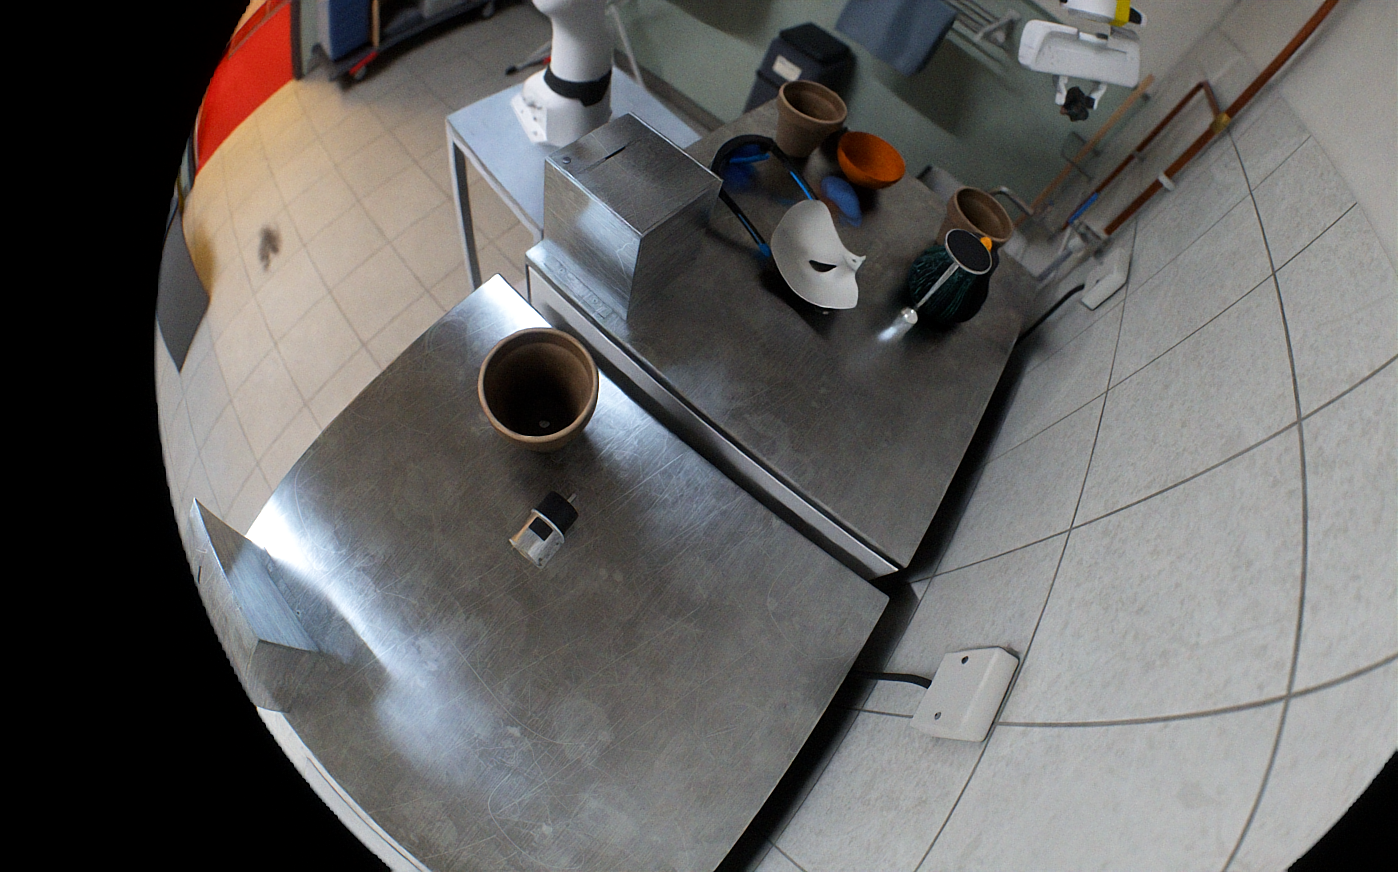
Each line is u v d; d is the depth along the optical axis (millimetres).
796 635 521
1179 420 438
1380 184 299
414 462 437
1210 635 250
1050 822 232
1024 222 1970
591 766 371
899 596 722
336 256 1377
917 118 1916
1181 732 213
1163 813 173
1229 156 658
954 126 1865
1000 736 343
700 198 562
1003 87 1680
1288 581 221
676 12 2063
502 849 273
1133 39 664
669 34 2159
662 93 2396
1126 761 229
